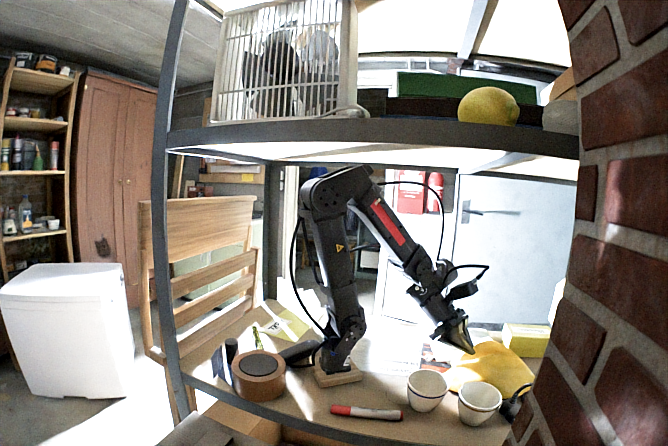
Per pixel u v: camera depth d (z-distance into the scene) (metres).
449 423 0.376
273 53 0.456
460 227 1.723
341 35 0.414
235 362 0.475
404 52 0.706
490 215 1.664
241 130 0.383
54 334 0.874
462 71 1.603
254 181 2.387
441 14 0.490
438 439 0.343
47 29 0.989
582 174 0.215
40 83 1.171
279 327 0.725
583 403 0.145
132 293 1.932
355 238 3.647
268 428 0.821
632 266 0.129
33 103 1.316
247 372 0.446
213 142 0.401
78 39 1.251
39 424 0.646
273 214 0.890
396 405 0.437
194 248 0.661
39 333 0.831
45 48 1.191
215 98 0.489
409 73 0.456
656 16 0.062
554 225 1.547
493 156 0.370
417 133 0.308
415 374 0.461
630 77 0.115
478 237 1.698
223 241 0.778
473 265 0.487
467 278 1.740
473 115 0.330
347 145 0.467
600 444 0.096
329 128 0.342
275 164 0.869
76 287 1.010
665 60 0.070
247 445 0.383
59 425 0.711
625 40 0.109
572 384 0.173
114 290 1.202
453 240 1.740
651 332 0.091
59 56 1.382
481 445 0.312
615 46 0.124
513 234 1.634
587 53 0.172
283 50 0.448
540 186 1.552
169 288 0.509
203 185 2.602
